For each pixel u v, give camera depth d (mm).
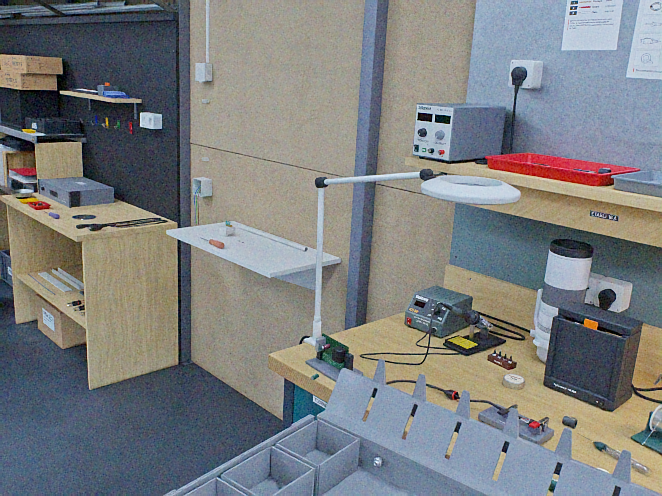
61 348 3740
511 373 1642
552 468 935
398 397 1096
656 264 1648
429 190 1289
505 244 1962
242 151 3031
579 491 907
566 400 1518
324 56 2546
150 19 3289
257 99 2893
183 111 3283
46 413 3056
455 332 1885
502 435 987
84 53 3937
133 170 3687
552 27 1759
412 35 2220
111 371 3347
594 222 1551
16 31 4712
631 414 1470
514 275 1954
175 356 3593
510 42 1856
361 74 2335
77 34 3972
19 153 4354
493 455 984
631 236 1492
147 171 3568
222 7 2987
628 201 1420
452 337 1790
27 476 2595
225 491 944
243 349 3262
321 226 1679
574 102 1744
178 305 3529
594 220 1550
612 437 1370
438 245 2266
